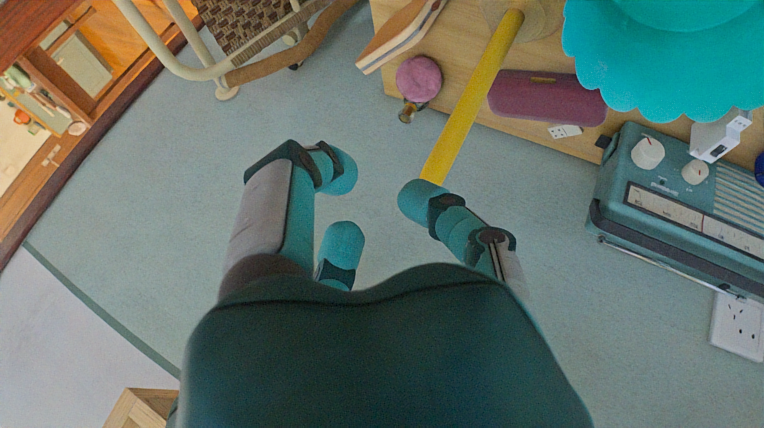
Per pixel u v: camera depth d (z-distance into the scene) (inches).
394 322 2.31
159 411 11.44
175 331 20.69
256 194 3.79
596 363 17.81
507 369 2.16
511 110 20.15
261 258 2.93
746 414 15.56
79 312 21.75
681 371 17.03
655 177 16.78
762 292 14.18
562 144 22.69
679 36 13.32
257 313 2.33
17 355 20.72
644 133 17.90
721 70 11.51
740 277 14.40
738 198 15.85
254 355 2.08
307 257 3.29
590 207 18.00
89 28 102.03
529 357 2.31
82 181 26.66
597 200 17.91
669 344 17.70
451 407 1.98
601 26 13.39
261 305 2.39
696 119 11.48
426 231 22.01
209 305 21.23
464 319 2.24
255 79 26.57
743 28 11.24
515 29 13.89
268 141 26.24
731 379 16.44
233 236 3.43
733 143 13.62
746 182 16.27
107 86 133.33
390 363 2.12
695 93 11.92
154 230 23.93
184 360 2.33
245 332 2.21
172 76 30.81
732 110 13.67
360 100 27.06
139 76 30.64
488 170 23.42
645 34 13.82
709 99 11.44
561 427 2.19
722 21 12.17
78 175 27.00
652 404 16.56
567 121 18.88
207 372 2.05
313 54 29.88
